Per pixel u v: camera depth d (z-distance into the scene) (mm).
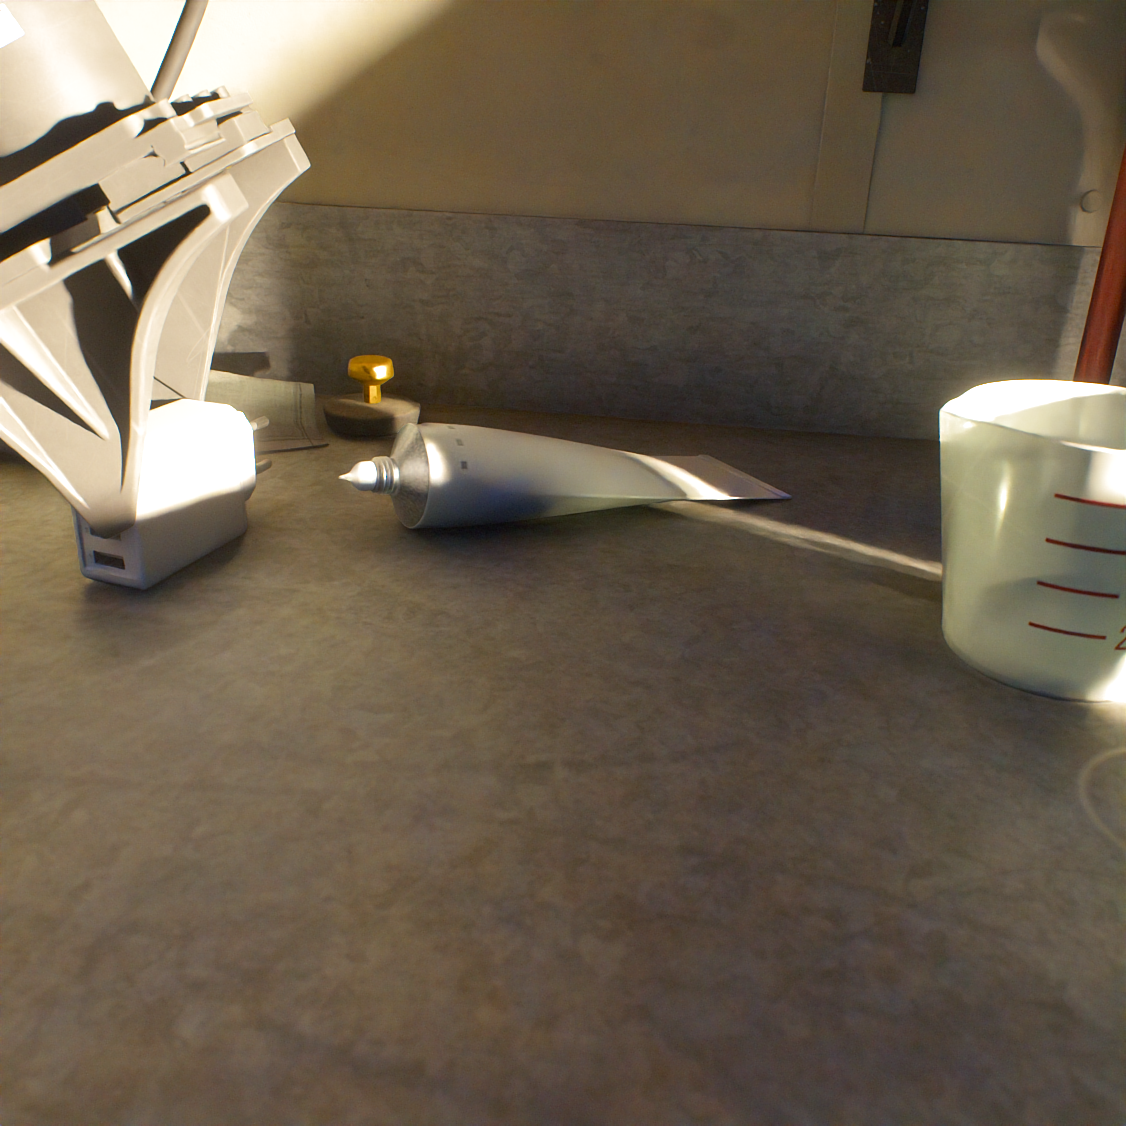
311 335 588
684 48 513
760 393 566
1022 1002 212
